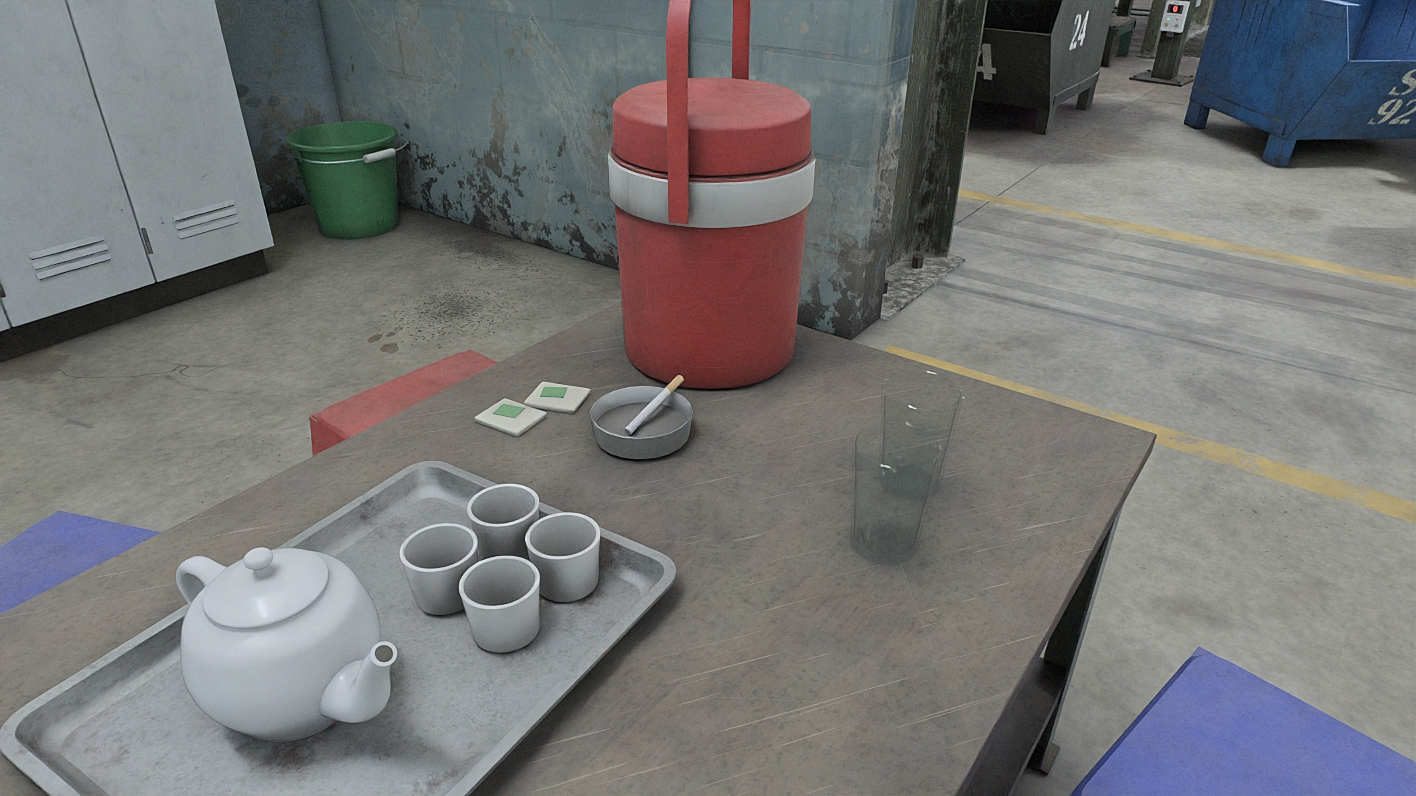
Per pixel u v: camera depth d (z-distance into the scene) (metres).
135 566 0.704
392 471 0.817
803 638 0.647
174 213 2.097
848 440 0.870
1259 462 1.672
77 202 1.929
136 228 2.040
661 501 0.784
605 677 0.614
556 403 0.911
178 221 2.109
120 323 2.115
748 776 0.549
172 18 1.969
